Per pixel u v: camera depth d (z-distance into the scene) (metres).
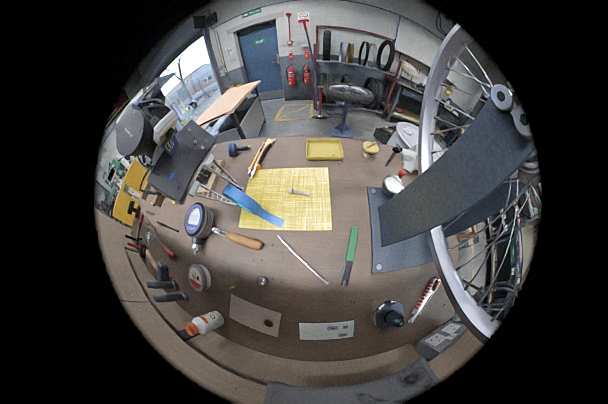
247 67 1.510
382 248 0.247
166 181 0.088
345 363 0.113
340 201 0.306
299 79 1.862
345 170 0.348
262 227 0.272
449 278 0.112
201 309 0.150
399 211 0.197
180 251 0.217
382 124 1.947
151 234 0.208
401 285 0.209
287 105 2.205
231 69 1.337
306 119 1.899
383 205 0.262
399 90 1.349
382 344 0.132
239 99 0.843
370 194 0.307
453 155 0.080
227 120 1.088
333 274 0.232
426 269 0.219
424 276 0.211
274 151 0.381
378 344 0.135
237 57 1.115
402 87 1.277
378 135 1.645
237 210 0.290
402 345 0.115
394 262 0.230
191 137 0.120
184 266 0.199
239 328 0.150
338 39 0.993
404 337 0.130
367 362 0.101
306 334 0.161
